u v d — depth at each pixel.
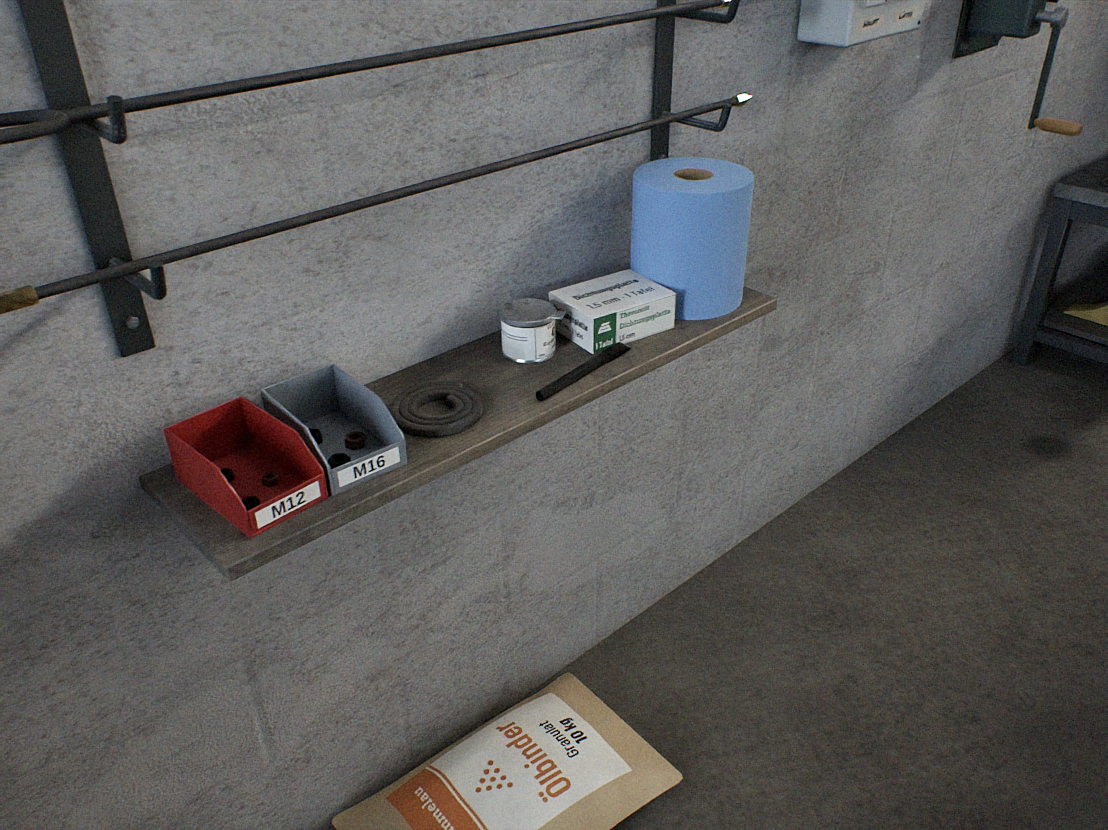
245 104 1.079
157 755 1.356
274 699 1.473
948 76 2.192
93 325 1.057
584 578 1.950
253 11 1.045
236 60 1.052
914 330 2.618
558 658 2.000
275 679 1.458
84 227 1.004
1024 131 2.610
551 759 1.667
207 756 1.423
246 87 0.995
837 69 1.869
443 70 1.243
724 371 2.014
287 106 1.114
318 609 1.464
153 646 1.279
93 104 0.970
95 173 0.989
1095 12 2.631
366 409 1.212
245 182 1.115
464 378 1.363
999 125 2.484
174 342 1.131
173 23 0.992
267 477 1.141
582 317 1.412
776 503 2.438
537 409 1.286
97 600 1.193
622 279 1.510
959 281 2.703
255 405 1.158
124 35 0.965
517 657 1.892
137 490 1.172
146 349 1.102
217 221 1.109
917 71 2.086
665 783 1.706
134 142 1.012
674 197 1.417
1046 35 2.470
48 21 0.907
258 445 1.197
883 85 2.011
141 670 1.280
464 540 1.640
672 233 1.447
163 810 1.404
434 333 1.409
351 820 1.645
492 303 1.467
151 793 1.376
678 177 1.472
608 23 1.308
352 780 1.683
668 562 2.167
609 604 2.059
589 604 2.002
